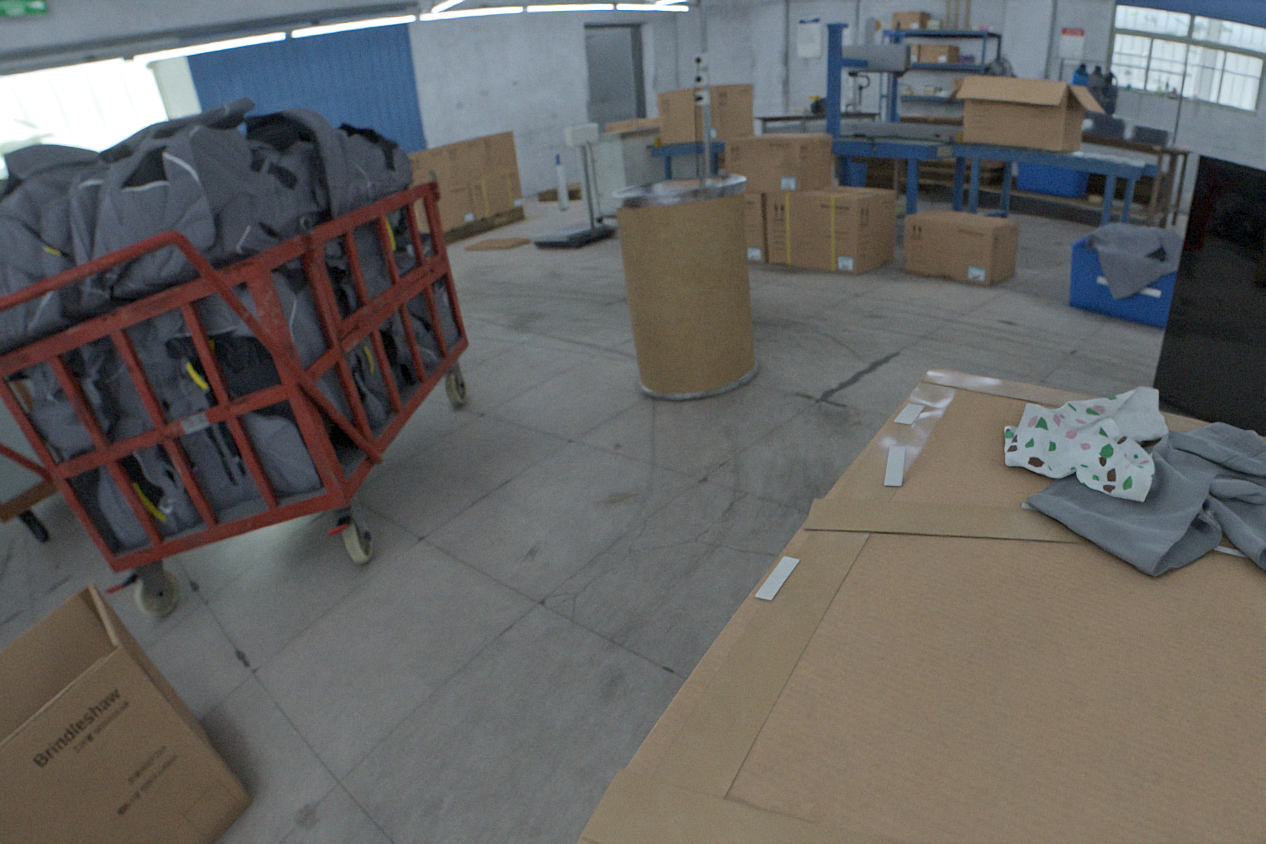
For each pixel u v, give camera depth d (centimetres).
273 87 342.1
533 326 265.8
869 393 212.1
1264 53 556.3
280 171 86.0
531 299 301.4
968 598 50.9
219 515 111.1
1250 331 185.7
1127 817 38.1
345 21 304.9
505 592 132.1
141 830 63.5
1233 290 182.5
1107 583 53.6
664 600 133.8
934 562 53.8
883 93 736.5
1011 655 46.9
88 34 190.0
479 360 235.8
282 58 334.7
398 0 403.7
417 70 469.5
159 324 77.9
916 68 700.7
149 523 97.5
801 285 307.3
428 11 358.1
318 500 117.9
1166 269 270.9
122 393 82.4
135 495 92.4
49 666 60.4
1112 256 277.7
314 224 108.6
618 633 125.9
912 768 39.5
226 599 122.1
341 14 361.6
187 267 71.8
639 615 130.0
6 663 52.9
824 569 52.0
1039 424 66.7
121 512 93.6
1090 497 62.1
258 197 81.4
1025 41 627.4
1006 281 332.5
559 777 100.8
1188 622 51.0
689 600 134.4
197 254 62.8
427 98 499.1
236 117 84.5
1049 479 64.7
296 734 97.7
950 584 51.9
